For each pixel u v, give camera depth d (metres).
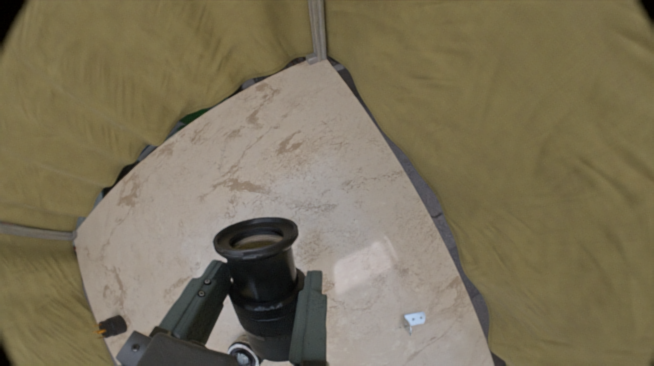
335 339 0.313
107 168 0.329
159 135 0.359
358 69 0.342
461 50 0.138
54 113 0.129
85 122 0.204
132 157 0.360
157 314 0.317
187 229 0.347
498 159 0.178
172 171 0.367
